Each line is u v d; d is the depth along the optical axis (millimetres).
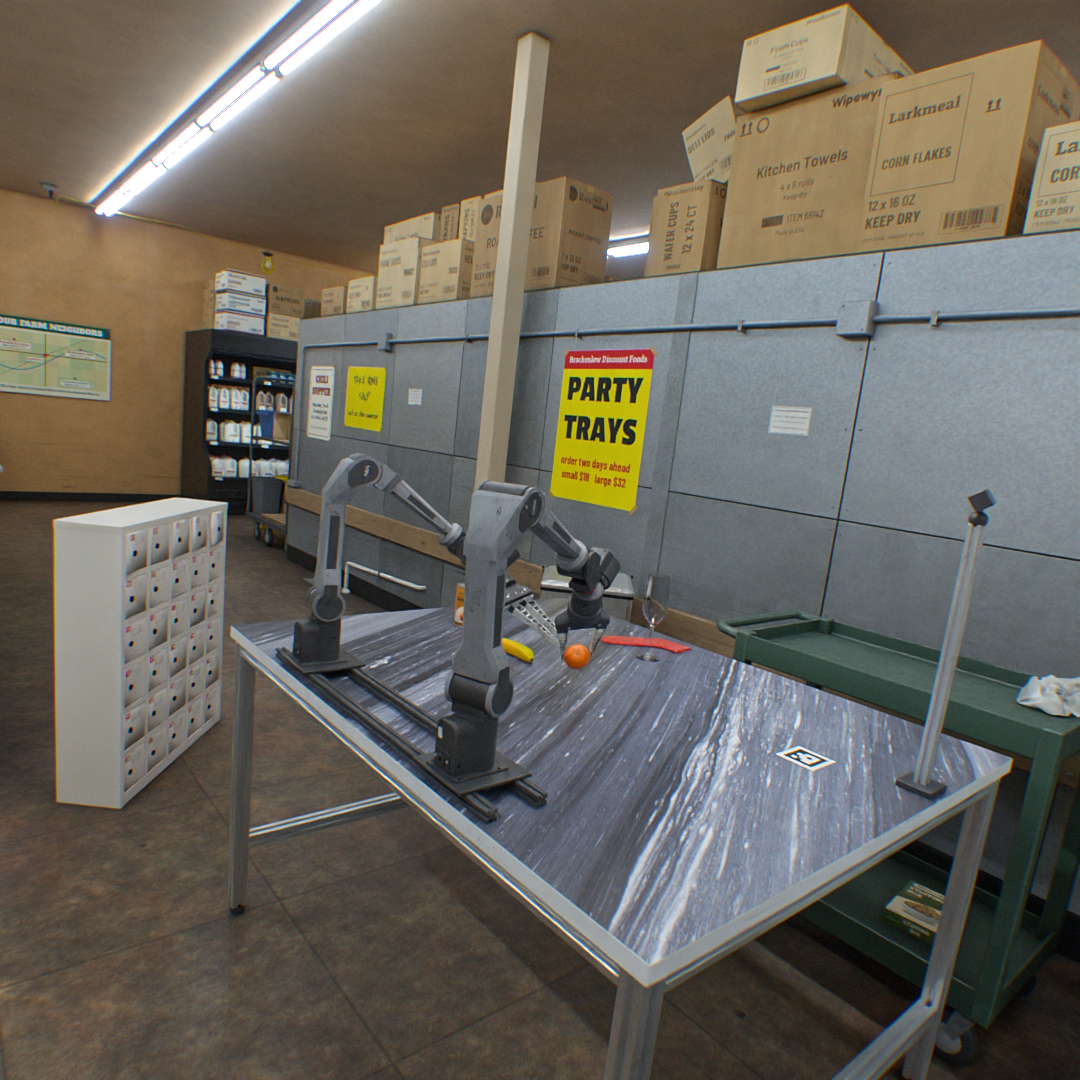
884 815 1129
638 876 907
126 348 8119
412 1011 1608
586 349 3409
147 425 8407
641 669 1739
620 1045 808
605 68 3677
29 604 4227
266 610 4630
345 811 2003
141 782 2383
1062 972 1945
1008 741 1477
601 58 3582
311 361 5759
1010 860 1475
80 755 2238
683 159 4762
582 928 830
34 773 2416
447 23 3403
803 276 2569
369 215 6905
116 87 4492
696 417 2941
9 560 5190
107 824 2179
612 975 809
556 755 1229
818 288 2528
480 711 1063
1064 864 1744
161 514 2403
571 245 3676
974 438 2165
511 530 1017
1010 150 2207
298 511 6024
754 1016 1693
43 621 3956
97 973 1615
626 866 926
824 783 1221
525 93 3446
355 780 2610
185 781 2475
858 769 1291
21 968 1604
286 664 1517
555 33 3397
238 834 1816
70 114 5018
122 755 2248
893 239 2484
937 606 2257
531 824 1004
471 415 4123
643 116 4185
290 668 1504
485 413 3749
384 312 4851
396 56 3768
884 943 1680
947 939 1465
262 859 2095
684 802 1110
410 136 4842
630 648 1905
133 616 2232
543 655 1770
